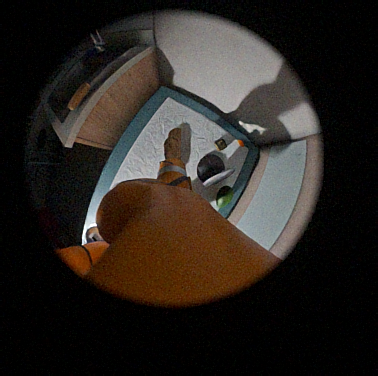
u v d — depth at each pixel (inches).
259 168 14.68
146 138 14.99
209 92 14.08
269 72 4.47
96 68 11.29
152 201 2.22
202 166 14.57
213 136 15.24
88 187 40.63
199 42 5.98
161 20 3.71
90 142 11.22
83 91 6.16
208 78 11.29
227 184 14.84
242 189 14.96
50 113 7.03
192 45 6.79
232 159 15.10
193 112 15.41
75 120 7.04
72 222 38.20
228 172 10.62
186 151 15.00
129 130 15.03
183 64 10.73
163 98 15.48
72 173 40.68
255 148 15.37
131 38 6.81
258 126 13.14
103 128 12.37
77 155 41.44
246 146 15.33
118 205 2.31
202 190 14.71
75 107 6.43
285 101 5.55
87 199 40.15
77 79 11.01
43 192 32.34
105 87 8.02
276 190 8.54
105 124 12.31
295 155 6.97
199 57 8.32
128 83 10.95
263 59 3.68
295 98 3.97
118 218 2.06
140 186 3.22
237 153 15.18
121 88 10.54
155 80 15.90
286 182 7.34
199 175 14.48
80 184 40.52
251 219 10.04
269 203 8.66
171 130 14.66
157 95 15.50
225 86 10.91
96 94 7.57
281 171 8.94
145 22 3.96
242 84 8.69
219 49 5.82
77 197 39.89
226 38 3.98
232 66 7.15
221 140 14.53
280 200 7.10
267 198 9.47
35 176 24.05
